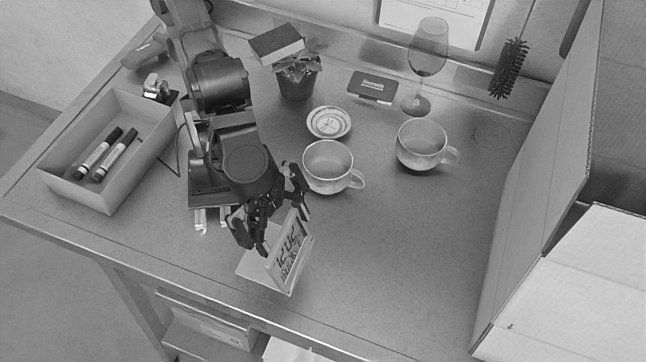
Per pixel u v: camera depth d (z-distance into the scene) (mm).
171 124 1143
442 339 928
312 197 1094
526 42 1065
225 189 1060
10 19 1789
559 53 1028
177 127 1192
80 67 1850
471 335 932
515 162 1056
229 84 685
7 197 1070
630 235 529
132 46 1338
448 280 995
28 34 1816
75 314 1749
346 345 913
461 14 1088
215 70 682
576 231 557
